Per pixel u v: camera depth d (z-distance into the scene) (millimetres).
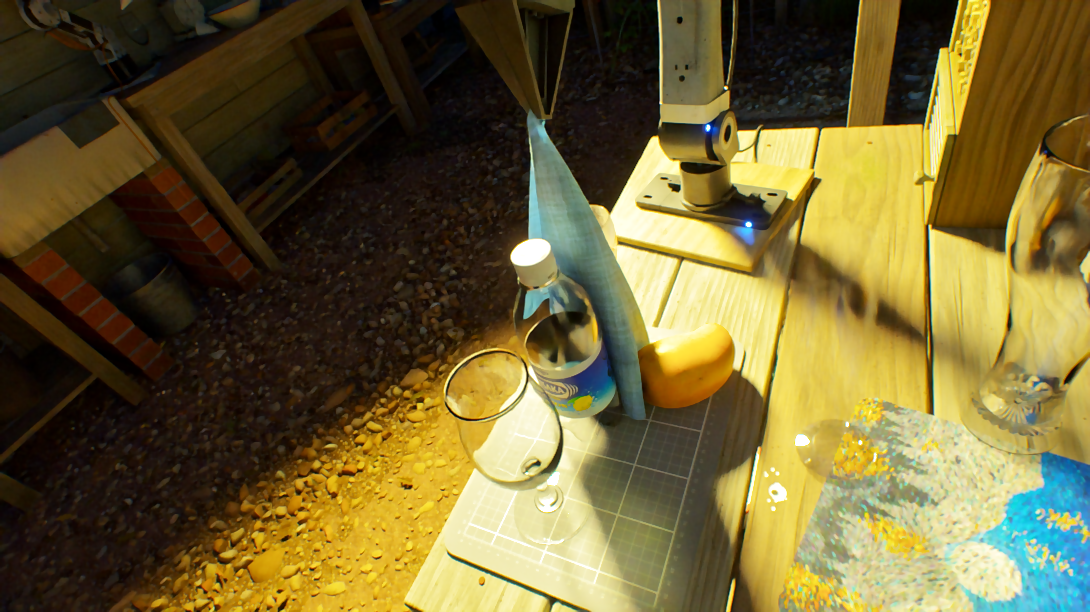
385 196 2762
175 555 1541
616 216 804
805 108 2272
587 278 467
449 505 1400
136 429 1977
